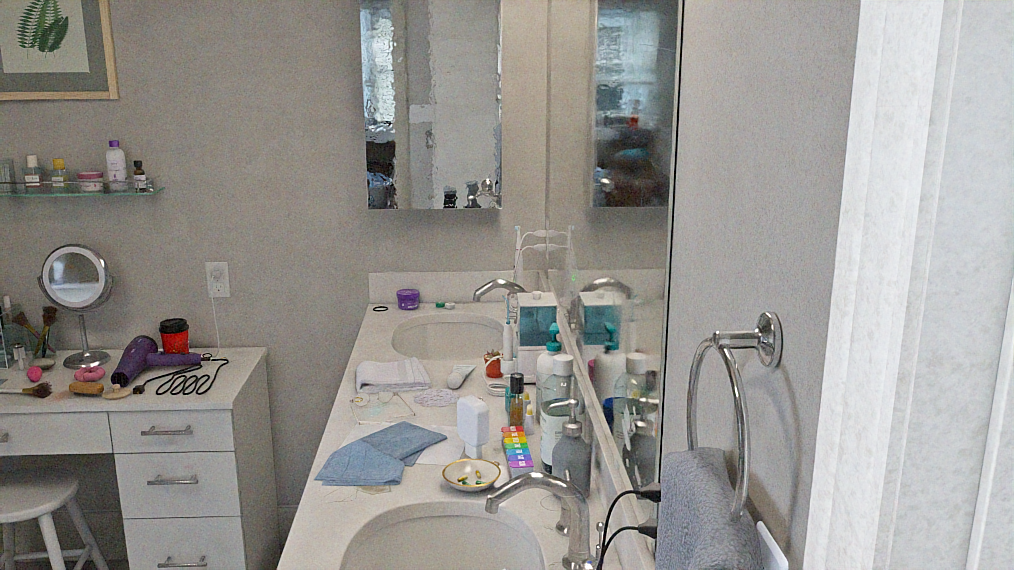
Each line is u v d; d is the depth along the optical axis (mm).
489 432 1846
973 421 523
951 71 469
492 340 2642
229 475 2428
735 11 835
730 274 864
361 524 1490
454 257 2766
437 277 2757
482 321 2661
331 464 1692
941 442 525
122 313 2753
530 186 2720
